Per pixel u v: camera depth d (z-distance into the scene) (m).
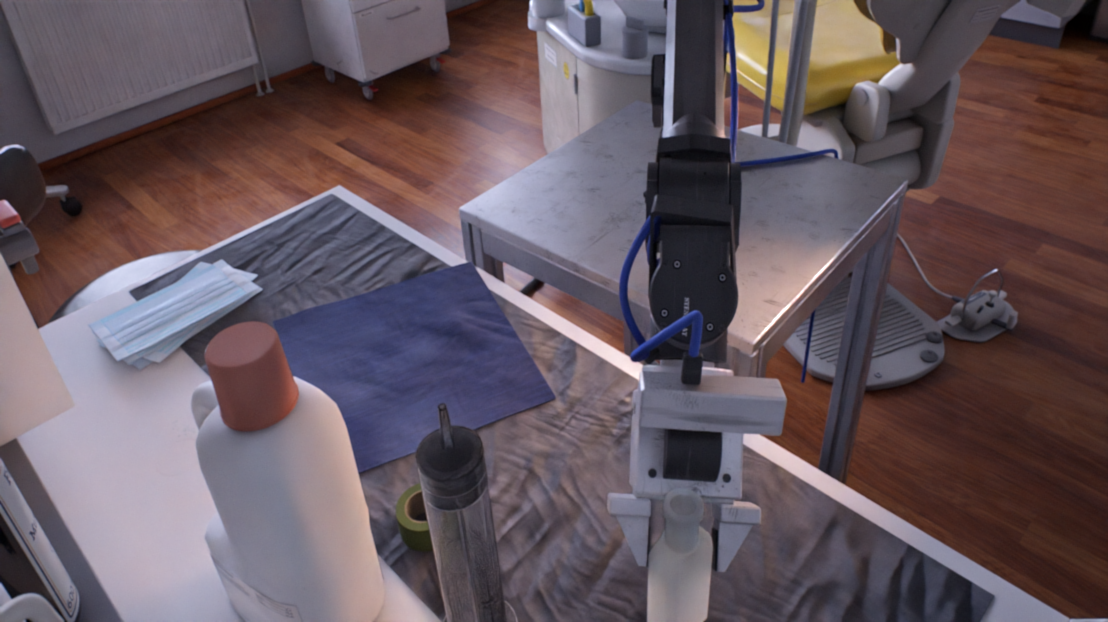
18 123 3.162
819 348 2.090
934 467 1.793
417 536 0.691
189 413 0.861
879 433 1.881
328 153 3.229
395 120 3.436
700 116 0.629
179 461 0.807
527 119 3.358
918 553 0.669
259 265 1.078
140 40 3.285
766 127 1.569
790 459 0.758
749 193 1.100
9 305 0.626
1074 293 2.236
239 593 0.622
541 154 3.102
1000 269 2.344
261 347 0.511
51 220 2.944
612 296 0.982
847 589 0.647
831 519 0.701
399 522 0.695
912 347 2.075
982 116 3.111
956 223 2.545
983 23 1.571
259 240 1.128
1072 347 2.067
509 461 0.777
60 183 3.175
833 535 0.688
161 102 3.522
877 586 0.648
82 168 3.268
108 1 3.153
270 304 1.005
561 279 1.036
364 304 0.990
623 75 1.467
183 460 0.808
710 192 0.588
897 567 0.660
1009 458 1.799
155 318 0.965
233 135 3.424
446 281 1.018
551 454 0.780
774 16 1.456
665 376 0.508
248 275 1.046
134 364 0.927
